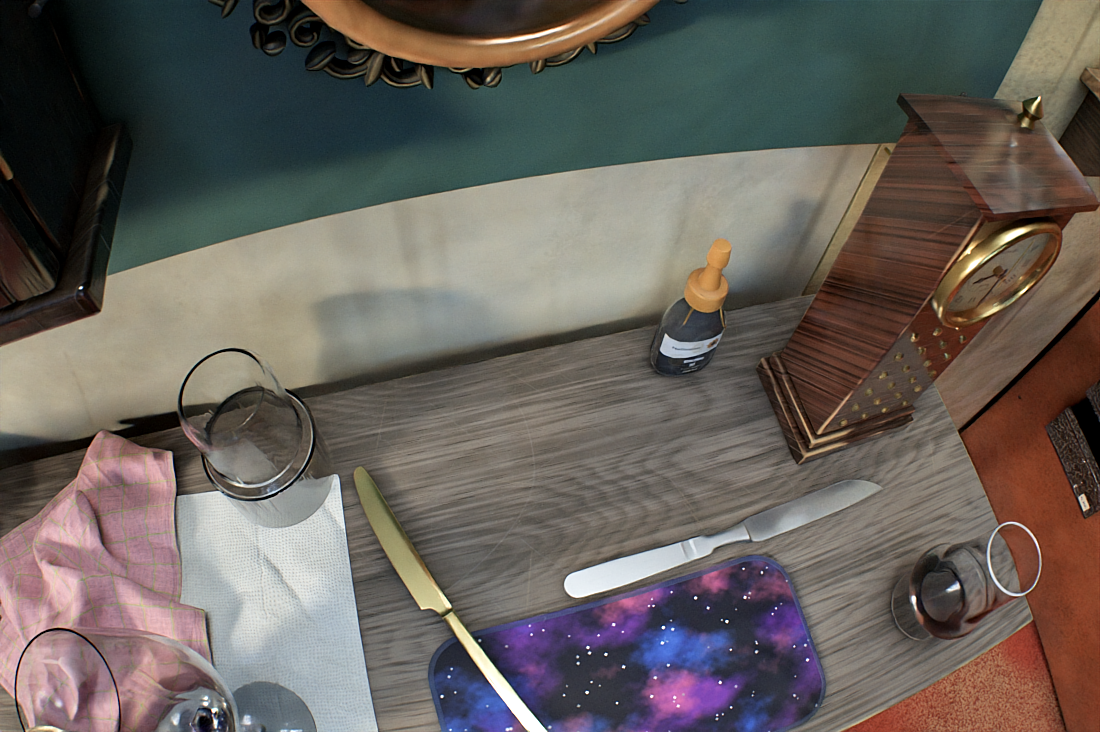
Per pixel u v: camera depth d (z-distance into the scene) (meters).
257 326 0.430
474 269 0.451
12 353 0.354
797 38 0.326
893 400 0.450
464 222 0.409
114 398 0.439
